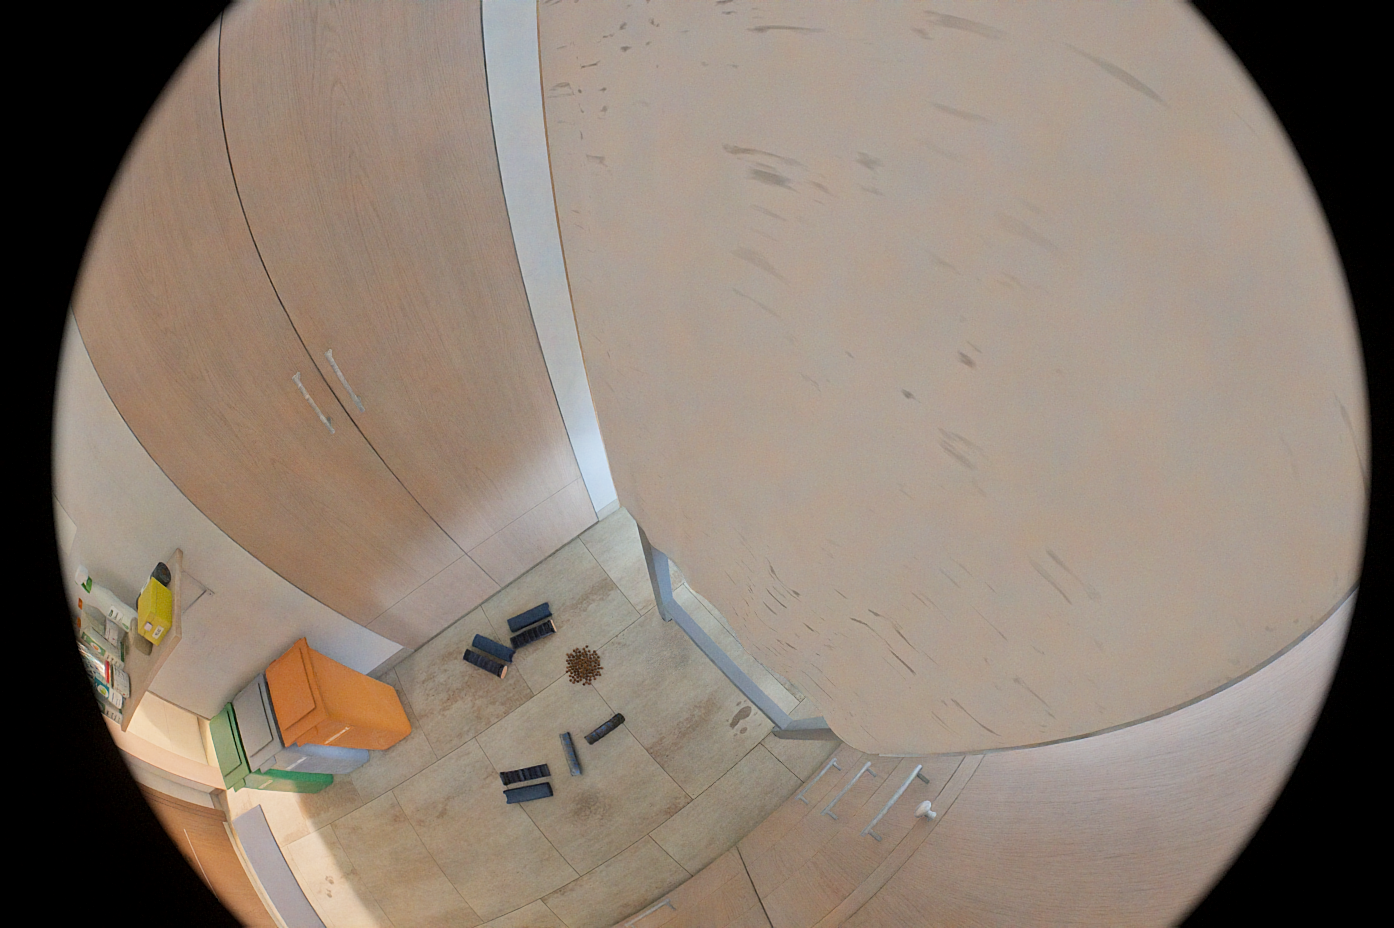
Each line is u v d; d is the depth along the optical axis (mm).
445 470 907
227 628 468
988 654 207
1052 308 101
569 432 1169
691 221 208
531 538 1337
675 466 430
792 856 564
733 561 462
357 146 342
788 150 145
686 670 1258
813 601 349
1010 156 81
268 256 324
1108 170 58
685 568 620
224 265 253
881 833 436
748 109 143
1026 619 172
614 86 184
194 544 352
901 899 250
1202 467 69
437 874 647
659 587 1053
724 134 159
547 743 1059
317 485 624
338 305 491
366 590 875
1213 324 50
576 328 957
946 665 249
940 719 275
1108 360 93
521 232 690
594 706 1158
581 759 1040
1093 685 134
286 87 158
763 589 415
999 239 102
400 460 784
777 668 558
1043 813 209
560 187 309
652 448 470
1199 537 74
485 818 848
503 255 696
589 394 1134
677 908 588
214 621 424
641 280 298
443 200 531
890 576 252
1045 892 109
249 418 423
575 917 660
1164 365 74
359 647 939
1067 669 149
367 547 818
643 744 1093
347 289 489
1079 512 126
